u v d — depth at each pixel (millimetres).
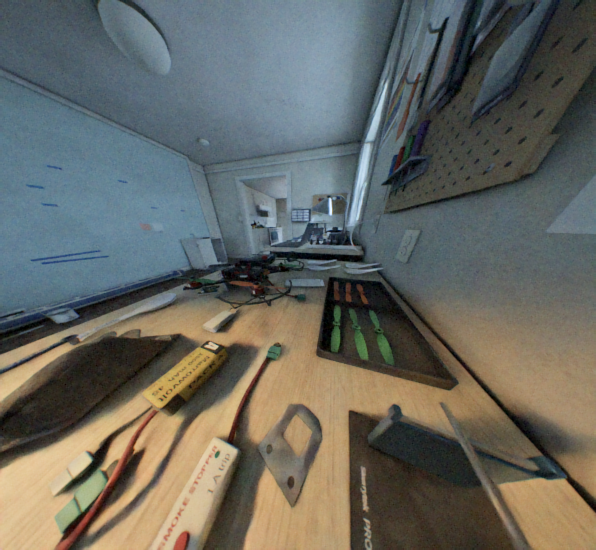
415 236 332
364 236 911
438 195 250
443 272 244
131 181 1676
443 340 226
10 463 107
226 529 83
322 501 91
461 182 206
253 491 95
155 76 1046
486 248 181
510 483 97
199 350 174
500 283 161
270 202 4699
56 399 127
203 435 121
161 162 1929
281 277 490
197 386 151
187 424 127
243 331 239
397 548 75
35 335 1001
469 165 196
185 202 2298
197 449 113
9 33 809
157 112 1375
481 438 118
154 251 1980
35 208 1163
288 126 1581
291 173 2261
